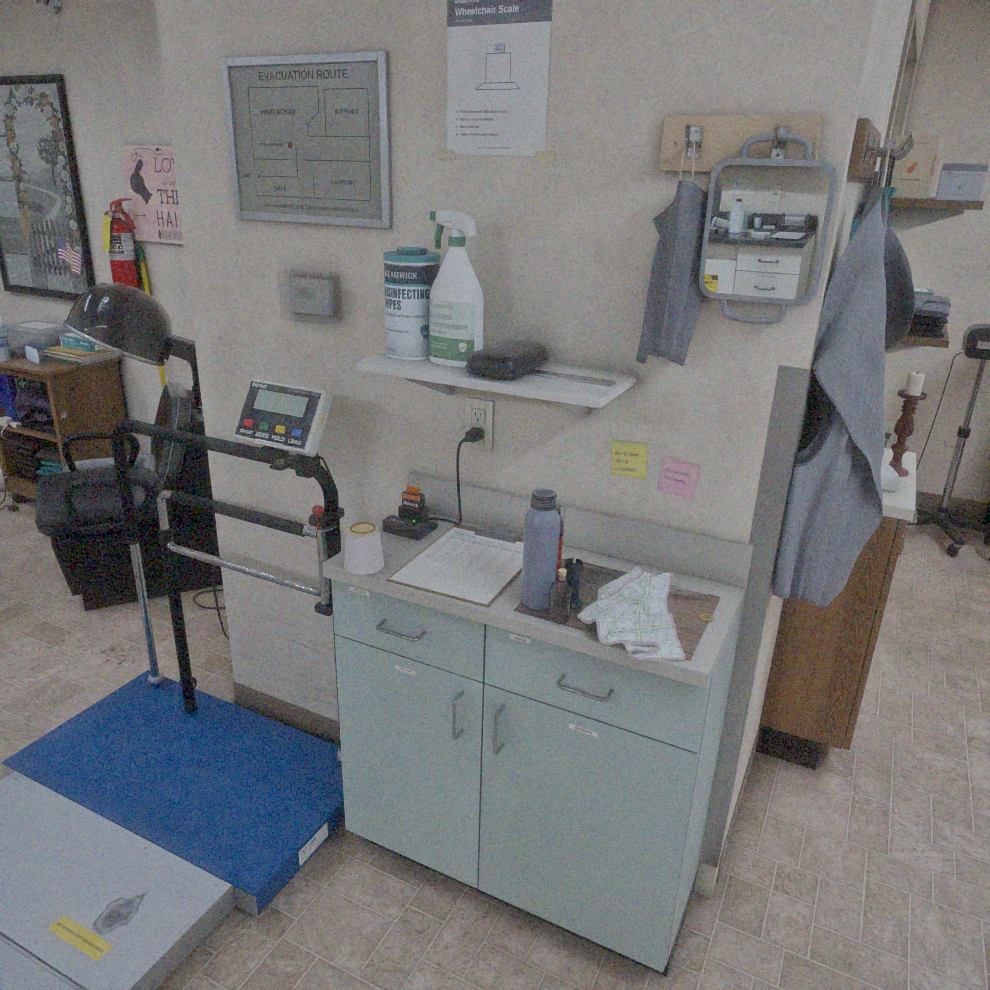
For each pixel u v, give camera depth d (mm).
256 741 2242
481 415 1739
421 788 1758
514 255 1588
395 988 1670
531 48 1440
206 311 2018
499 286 1625
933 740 2462
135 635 2888
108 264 3627
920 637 3019
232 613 2374
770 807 2181
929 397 4013
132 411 3889
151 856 1861
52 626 2929
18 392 3697
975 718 2569
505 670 1533
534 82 1457
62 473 3263
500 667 1537
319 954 1738
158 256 3469
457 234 1489
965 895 1928
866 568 2061
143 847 1885
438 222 1497
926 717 2567
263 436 1747
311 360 1915
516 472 1754
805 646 2208
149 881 1796
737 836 2081
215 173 1860
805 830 2107
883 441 1522
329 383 1913
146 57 3144
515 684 1534
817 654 2200
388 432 1880
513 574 1599
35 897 1749
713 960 1750
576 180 1482
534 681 1509
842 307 1427
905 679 2761
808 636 2194
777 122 1286
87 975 1585
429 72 1543
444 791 1727
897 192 1767
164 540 2128
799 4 1235
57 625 2936
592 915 1646
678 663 1330
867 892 1928
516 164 1524
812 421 1572
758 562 1565
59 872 1812
